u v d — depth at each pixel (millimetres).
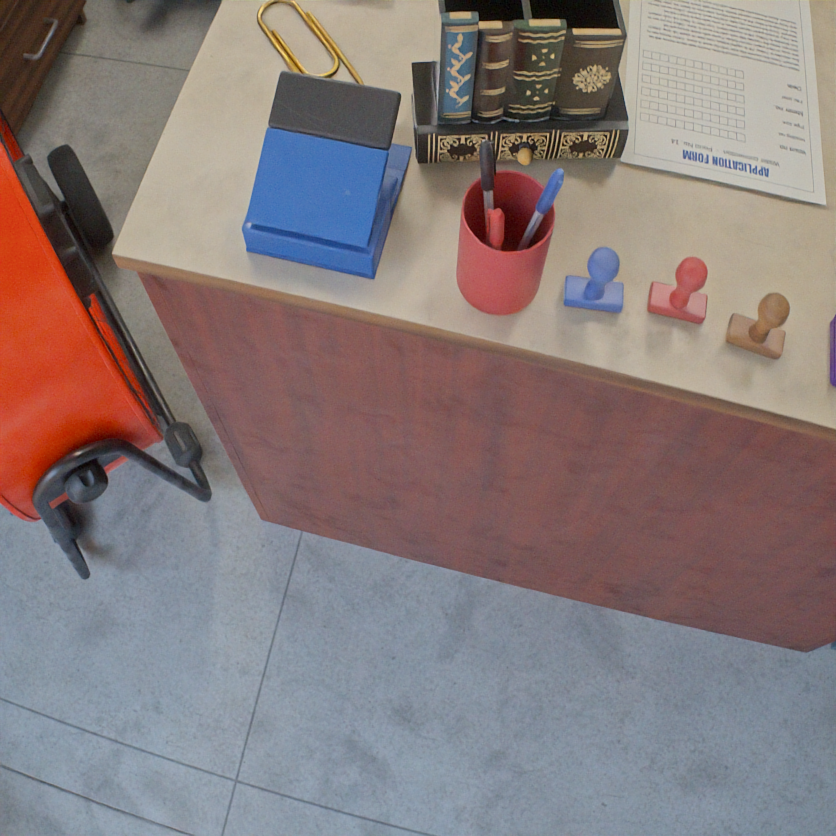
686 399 805
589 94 795
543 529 1283
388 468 1213
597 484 1076
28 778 1487
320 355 946
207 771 1502
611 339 805
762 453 887
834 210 858
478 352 852
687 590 1386
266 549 1636
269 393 1078
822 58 927
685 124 886
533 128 821
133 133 1942
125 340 1718
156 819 1471
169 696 1544
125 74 2001
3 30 1703
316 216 784
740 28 936
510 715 1542
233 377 1062
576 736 1530
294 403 1087
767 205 857
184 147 872
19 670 1551
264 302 869
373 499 1357
